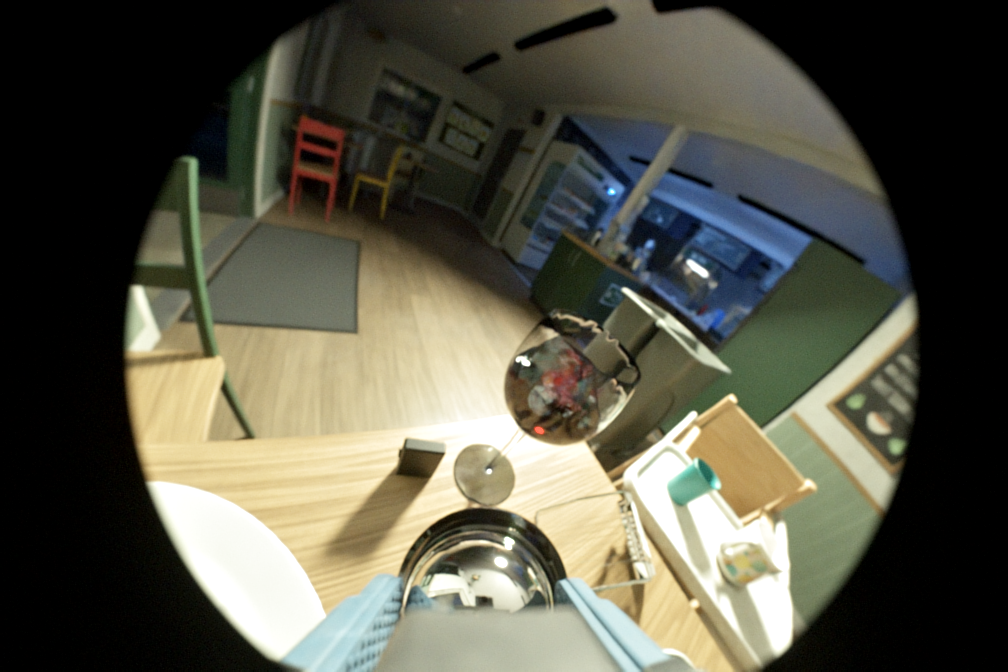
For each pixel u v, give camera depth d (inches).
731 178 86.54
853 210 47.19
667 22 37.02
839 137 33.50
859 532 32.93
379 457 8.96
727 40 32.68
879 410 33.83
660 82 59.89
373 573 6.05
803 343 50.85
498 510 4.57
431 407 46.63
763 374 58.48
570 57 70.89
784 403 53.77
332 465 7.79
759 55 31.09
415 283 78.49
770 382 56.94
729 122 57.20
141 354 12.07
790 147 45.84
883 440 32.52
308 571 5.19
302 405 33.53
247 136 45.15
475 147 177.37
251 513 5.34
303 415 32.58
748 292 184.90
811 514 41.82
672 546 11.60
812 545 40.02
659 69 54.43
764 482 22.31
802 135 41.55
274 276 48.46
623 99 81.92
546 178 137.26
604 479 13.85
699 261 133.57
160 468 4.38
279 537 5.37
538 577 3.31
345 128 122.26
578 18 47.55
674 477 15.88
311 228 72.43
